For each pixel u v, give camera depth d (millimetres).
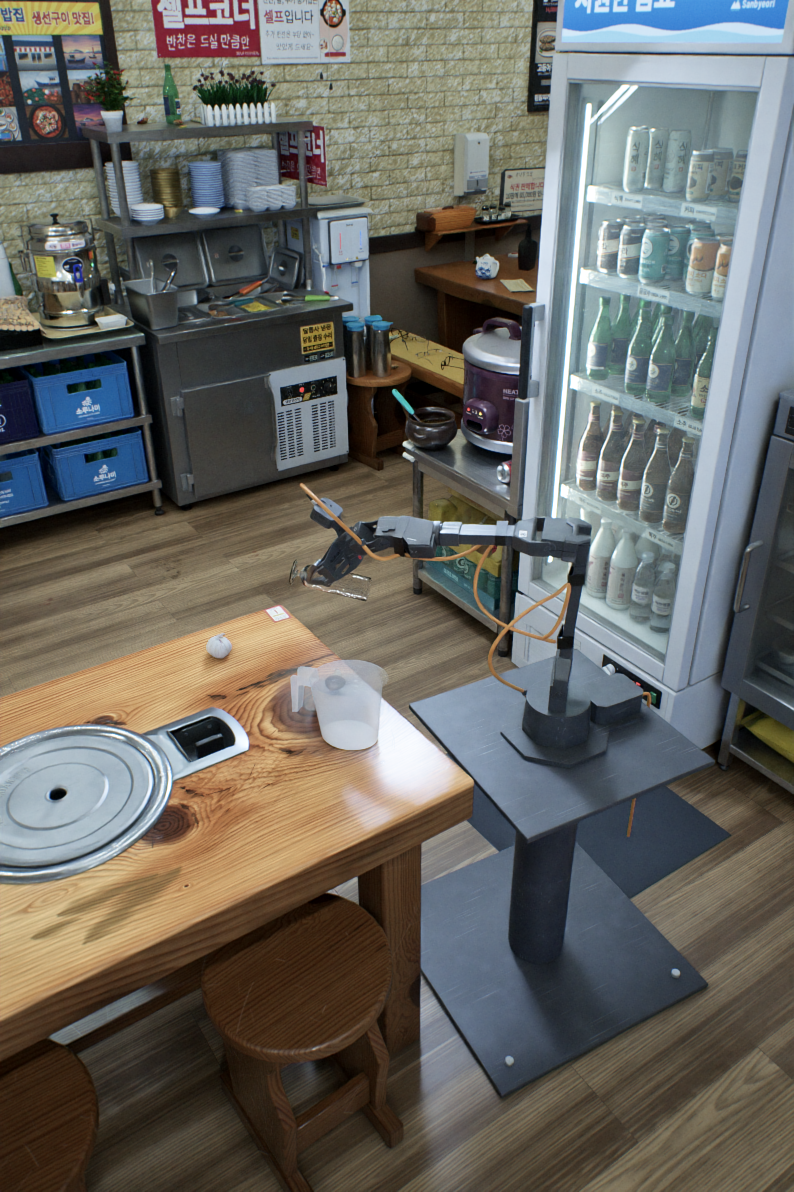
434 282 4945
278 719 1778
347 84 4494
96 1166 1785
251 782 1630
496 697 1980
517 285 4684
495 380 3001
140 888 1431
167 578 3686
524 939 2115
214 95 3847
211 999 1586
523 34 4909
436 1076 1929
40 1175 1348
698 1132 1830
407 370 4496
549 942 2108
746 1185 1748
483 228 5011
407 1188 1746
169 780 1628
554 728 1803
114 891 1427
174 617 3440
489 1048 1965
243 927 1446
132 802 1583
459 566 3373
